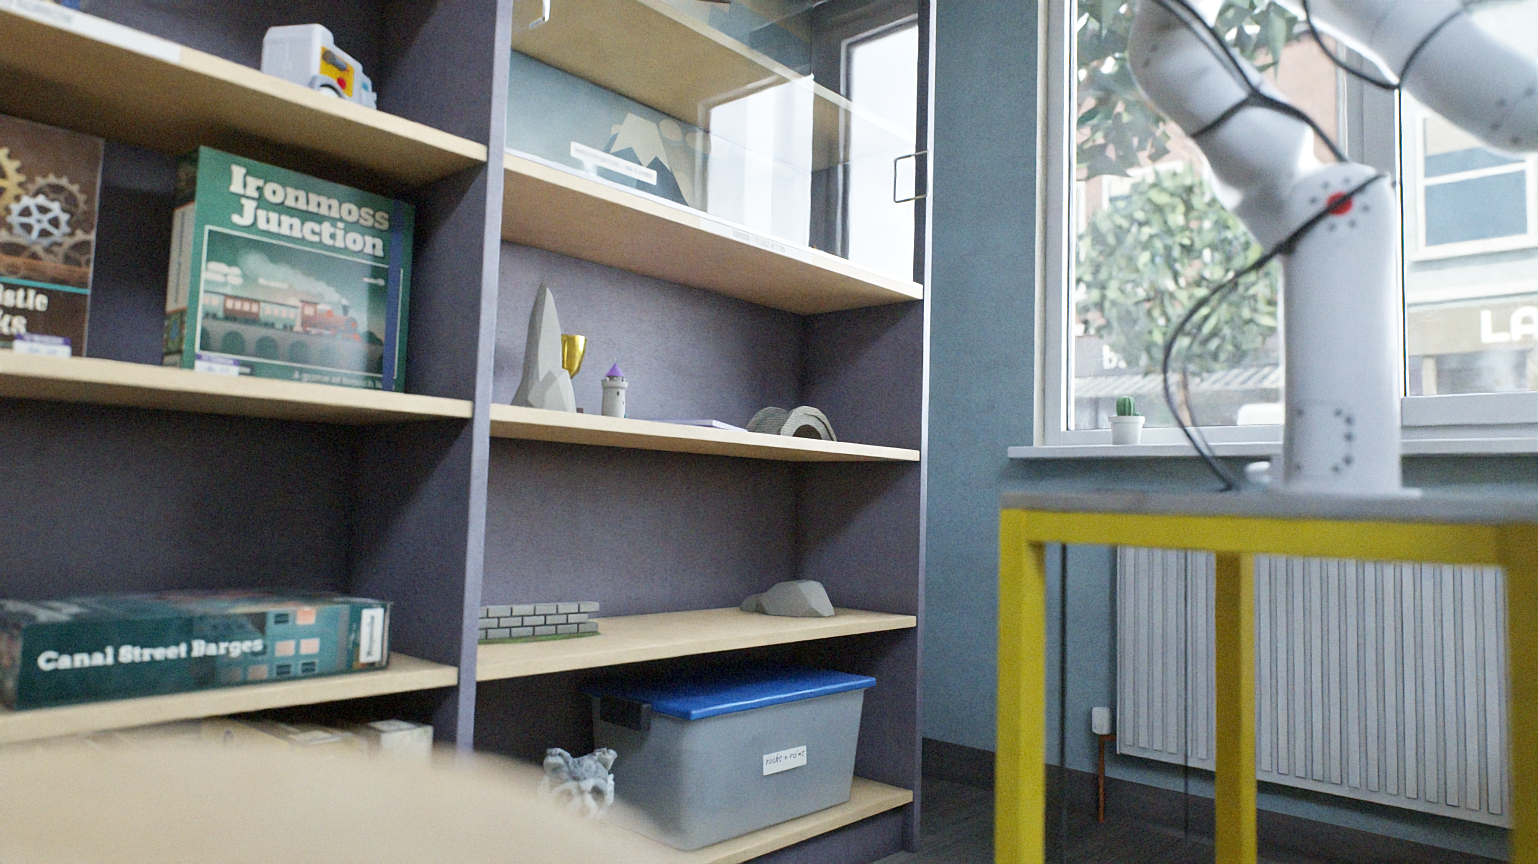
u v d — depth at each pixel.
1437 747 1.925
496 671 1.371
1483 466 1.950
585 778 1.530
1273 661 2.131
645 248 1.831
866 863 2.030
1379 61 0.924
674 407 2.103
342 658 1.245
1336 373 0.889
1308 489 0.883
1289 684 2.106
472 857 0.197
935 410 2.808
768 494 2.317
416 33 1.554
